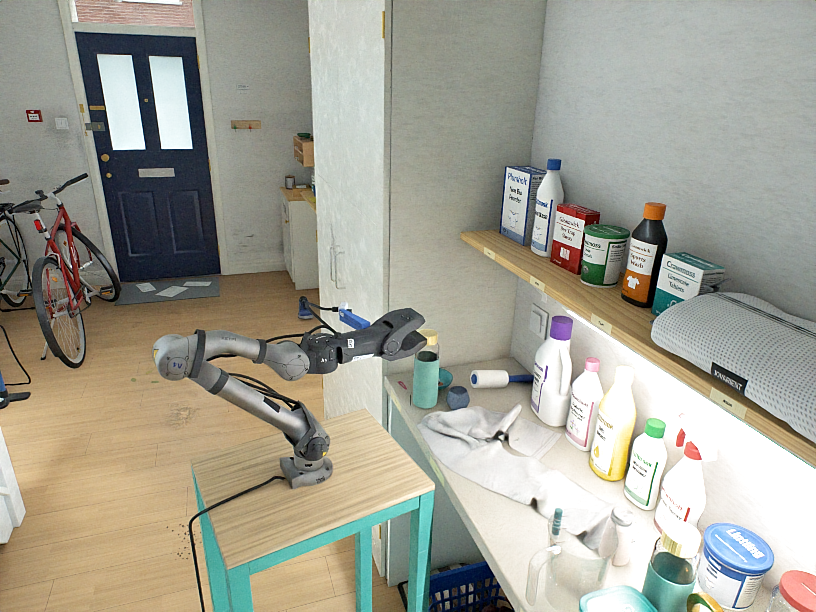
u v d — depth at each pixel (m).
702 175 1.064
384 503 1.182
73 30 4.164
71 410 3.055
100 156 4.522
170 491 2.482
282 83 4.757
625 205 1.273
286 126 4.894
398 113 1.460
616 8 1.237
